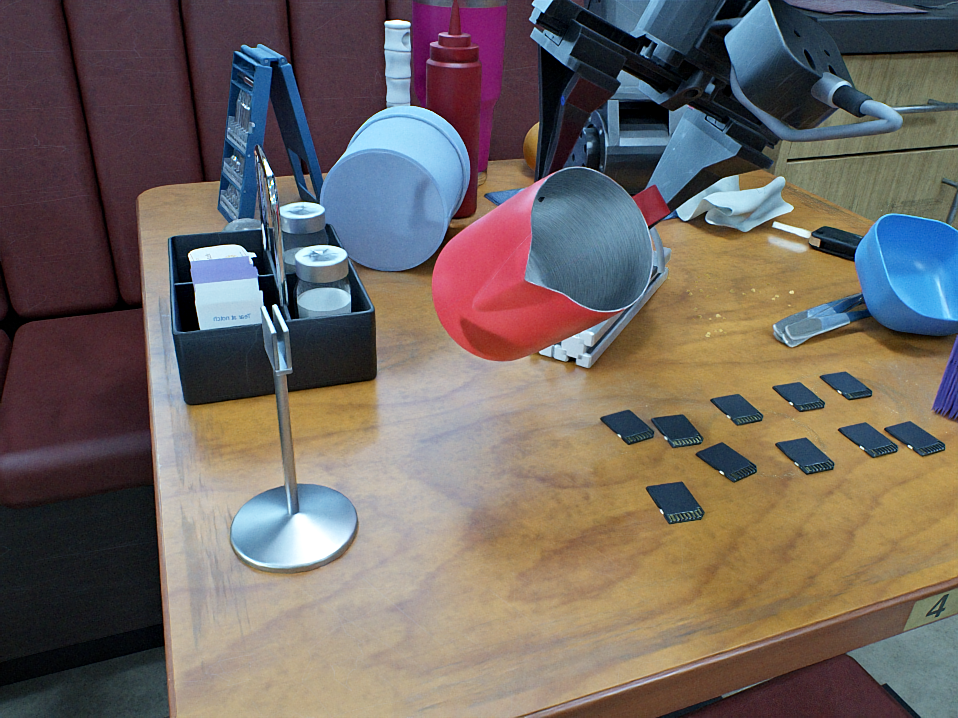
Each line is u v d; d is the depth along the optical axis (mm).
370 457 496
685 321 671
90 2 1126
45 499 987
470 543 435
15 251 1212
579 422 538
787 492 483
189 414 528
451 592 405
